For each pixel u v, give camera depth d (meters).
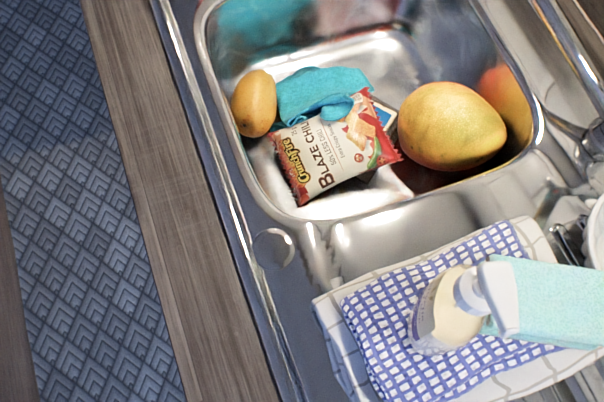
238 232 0.568
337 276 0.566
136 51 0.661
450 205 0.607
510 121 0.706
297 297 0.552
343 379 0.520
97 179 1.577
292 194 0.765
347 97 0.720
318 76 0.802
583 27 0.702
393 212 0.601
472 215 0.603
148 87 0.641
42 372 1.359
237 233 0.568
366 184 0.777
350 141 0.723
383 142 0.730
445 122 0.688
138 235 1.515
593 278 0.488
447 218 0.600
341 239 0.586
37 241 1.493
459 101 0.693
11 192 1.547
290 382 0.511
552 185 0.622
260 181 0.766
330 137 0.728
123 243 1.504
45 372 1.359
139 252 1.495
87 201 1.549
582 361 0.521
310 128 0.743
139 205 0.582
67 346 1.387
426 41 0.840
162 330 1.415
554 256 0.586
